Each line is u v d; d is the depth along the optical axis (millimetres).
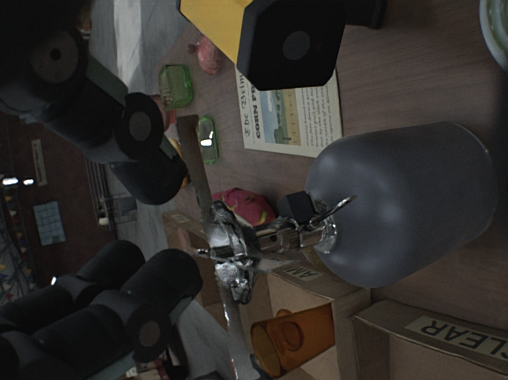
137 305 110
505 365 216
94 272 135
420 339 301
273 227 237
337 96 428
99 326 99
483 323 289
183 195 1185
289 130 540
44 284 19286
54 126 108
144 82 5229
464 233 249
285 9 195
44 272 19292
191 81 905
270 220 615
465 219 241
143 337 109
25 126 18552
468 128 278
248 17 198
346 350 428
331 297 428
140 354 108
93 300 117
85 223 20334
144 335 110
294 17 201
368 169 224
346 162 236
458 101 283
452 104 289
